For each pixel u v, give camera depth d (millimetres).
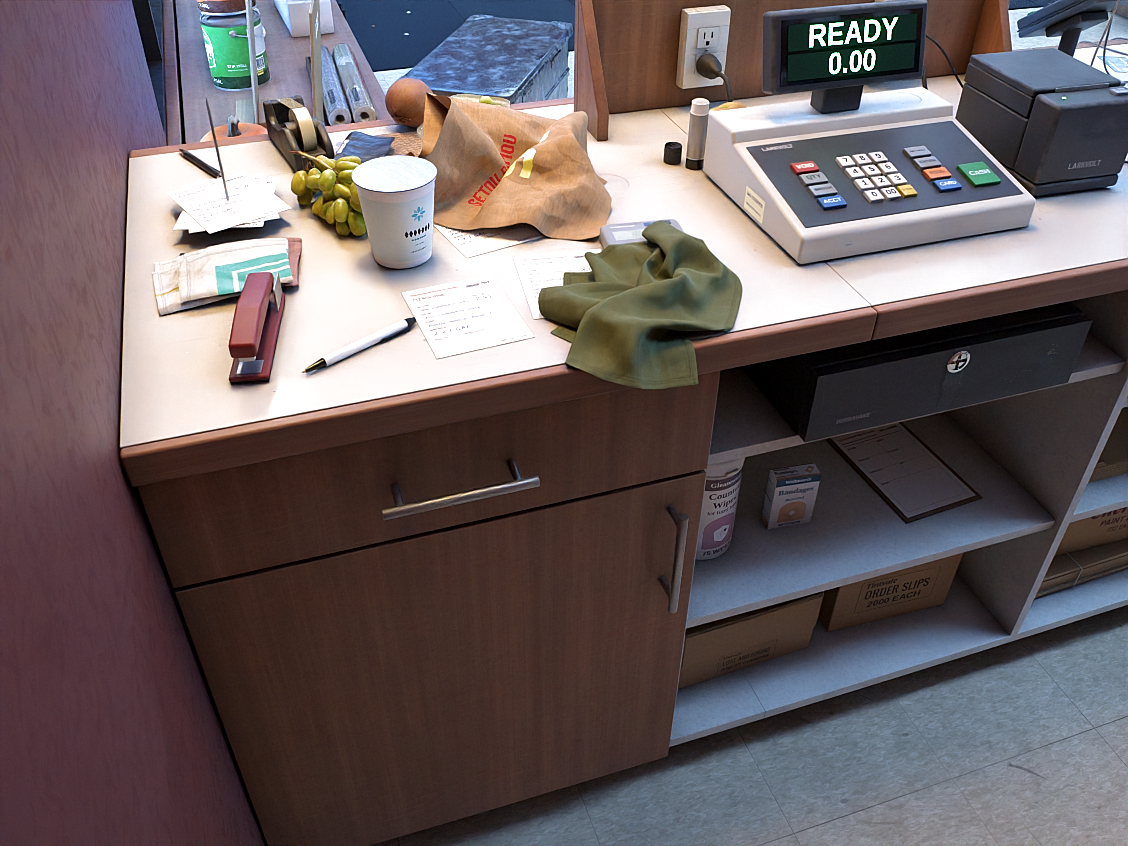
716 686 1656
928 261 1182
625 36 1463
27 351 654
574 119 1298
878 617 1764
